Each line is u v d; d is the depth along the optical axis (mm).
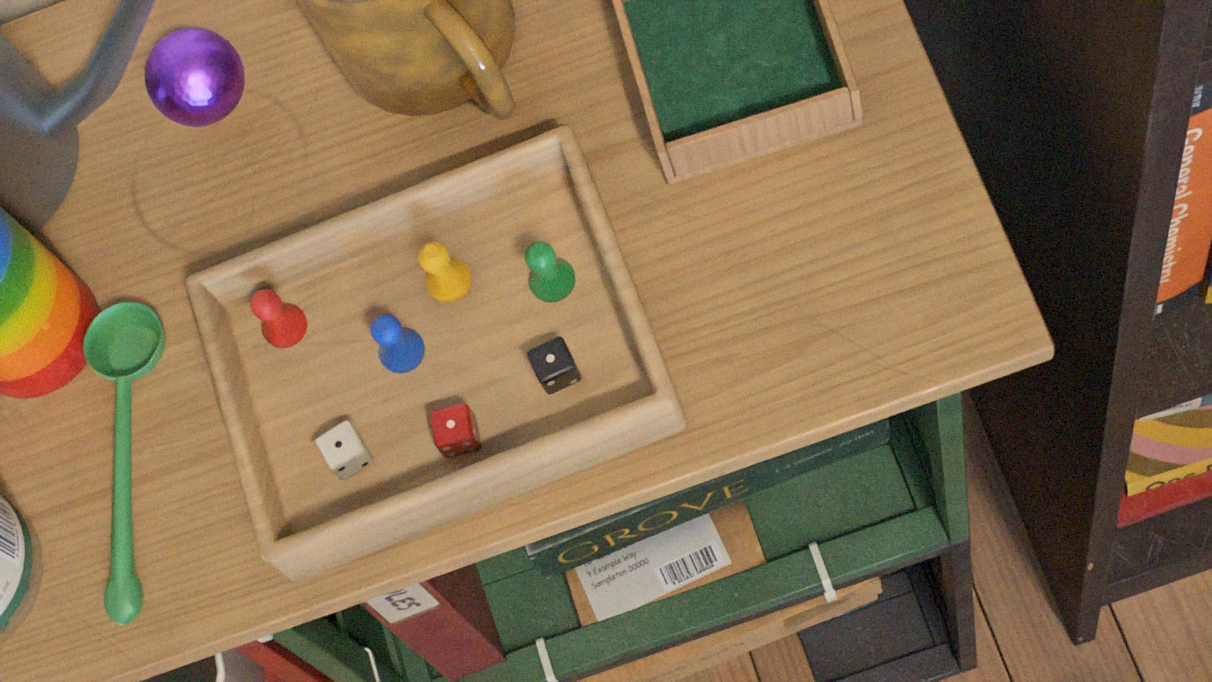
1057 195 873
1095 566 1200
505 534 781
